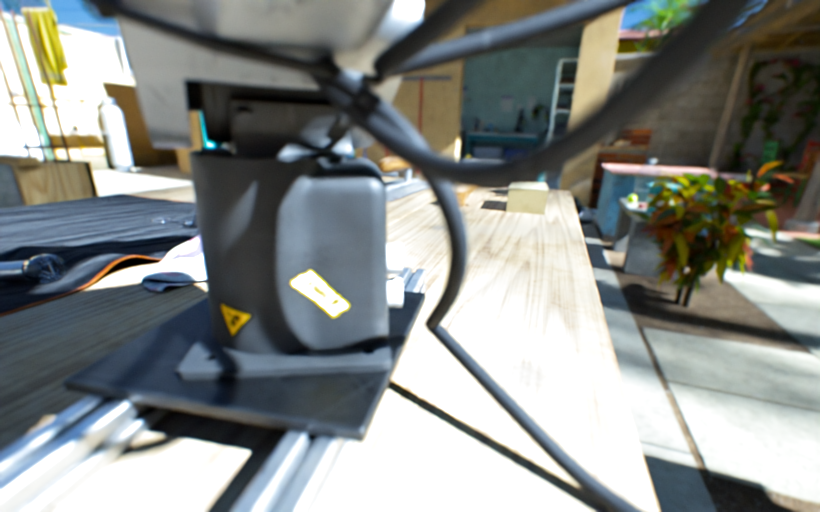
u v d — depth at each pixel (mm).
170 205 609
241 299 170
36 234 443
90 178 1657
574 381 217
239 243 162
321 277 175
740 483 1198
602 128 65
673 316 2254
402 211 623
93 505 141
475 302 311
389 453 166
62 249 361
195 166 161
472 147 7809
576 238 502
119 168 7240
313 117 159
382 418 186
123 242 426
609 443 175
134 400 160
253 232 160
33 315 270
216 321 182
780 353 1904
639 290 2608
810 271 3066
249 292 169
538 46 7232
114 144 7083
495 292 331
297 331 179
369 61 146
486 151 7720
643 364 1780
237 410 151
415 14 139
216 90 143
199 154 162
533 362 234
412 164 109
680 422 1433
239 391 160
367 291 180
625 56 7040
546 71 7392
